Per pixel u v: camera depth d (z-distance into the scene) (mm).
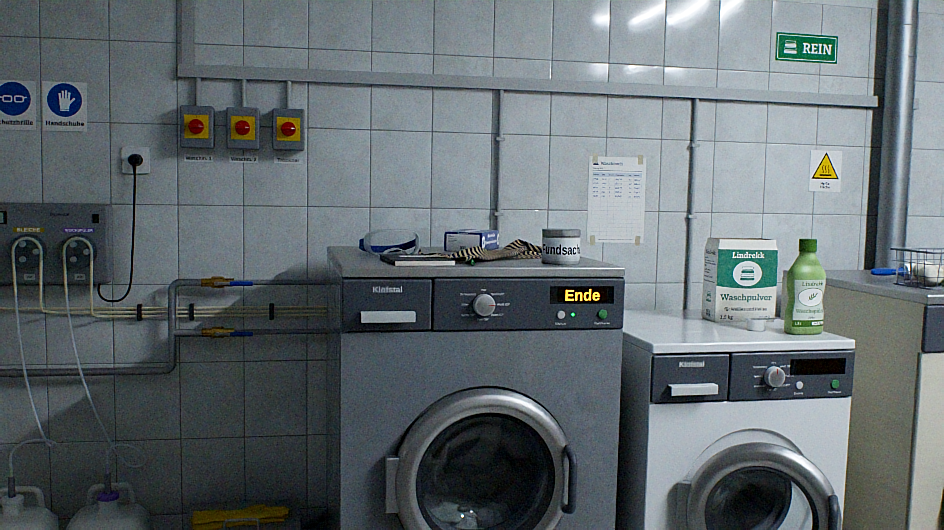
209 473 2937
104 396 2847
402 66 2937
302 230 2923
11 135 2718
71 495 2855
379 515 2226
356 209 2952
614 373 2315
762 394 2401
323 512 2968
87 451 2853
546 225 3087
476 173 3021
